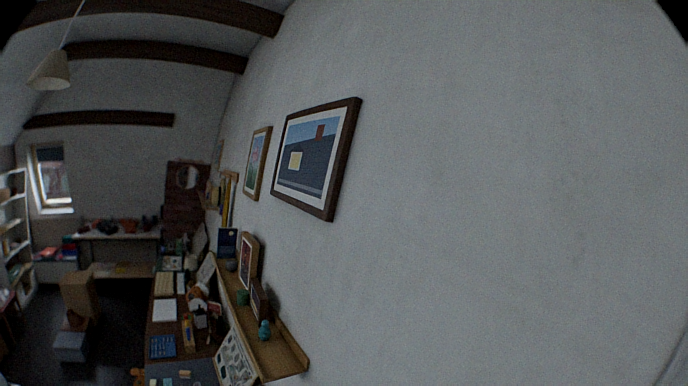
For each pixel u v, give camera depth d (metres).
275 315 0.813
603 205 0.154
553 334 0.202
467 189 0.297
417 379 0.361
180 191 2.700
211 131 2.489
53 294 1.526
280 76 0.878
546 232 0.215
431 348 0.344
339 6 0.525
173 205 2.707
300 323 0.682
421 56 0.328
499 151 0.254
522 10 0.158
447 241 0.326
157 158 2.312
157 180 2.523
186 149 2.474
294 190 0.666
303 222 0.657
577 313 0.180
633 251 0.124
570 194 0.186
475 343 0.287
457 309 0.312
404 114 0.374
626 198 0.127
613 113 0.117
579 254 0.182
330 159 0.523
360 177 0.471
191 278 2.073
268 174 0.894
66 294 1.371
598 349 0.152
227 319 1.673
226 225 1.420
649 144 0.086
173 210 2.730
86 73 0.922
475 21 0.229
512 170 0.243
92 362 1.249
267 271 0.889
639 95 0.074
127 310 2.137
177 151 2.418
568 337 0.186
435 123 0.328
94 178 1.859
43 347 0.897
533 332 0.224
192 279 2.062
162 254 2.283
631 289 0.125
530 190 0.227
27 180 0.981
